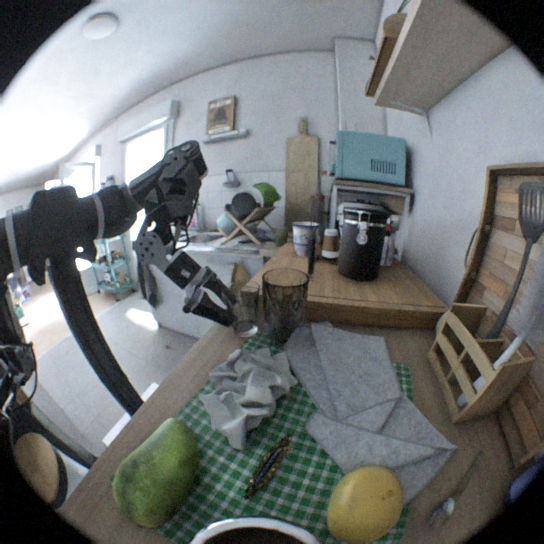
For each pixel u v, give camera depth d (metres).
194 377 0.259
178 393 0.225
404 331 0.363
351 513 0.059
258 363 0.265
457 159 0.353
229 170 1.455
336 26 0.573
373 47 0.674
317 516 0.081
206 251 1.167
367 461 0.126
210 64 1.068
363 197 1.187
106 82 0.740
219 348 0.327
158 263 0.272
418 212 0.669
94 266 1.991
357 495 0.074
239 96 1.242
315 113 1.191
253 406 0.201
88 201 0.234
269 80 1.136
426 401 0.195
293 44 0.859
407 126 0.651
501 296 0.208
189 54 0.844
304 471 0.135
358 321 0.393
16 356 0.082
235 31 0.663
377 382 0.240
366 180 0.744
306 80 1.079
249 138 1.384
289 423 0.197
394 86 0.362
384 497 0.064
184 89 1.275
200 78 1.205
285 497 0.105
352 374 0.262
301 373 0.275
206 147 1.486
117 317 1.738
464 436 0.116
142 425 0.161
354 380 0.250
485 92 0.129
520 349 0.129
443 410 0.170
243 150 1.434
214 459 0.143
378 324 0.384
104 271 2.408
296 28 0.653
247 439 0.173
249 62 1.076
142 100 1.373
